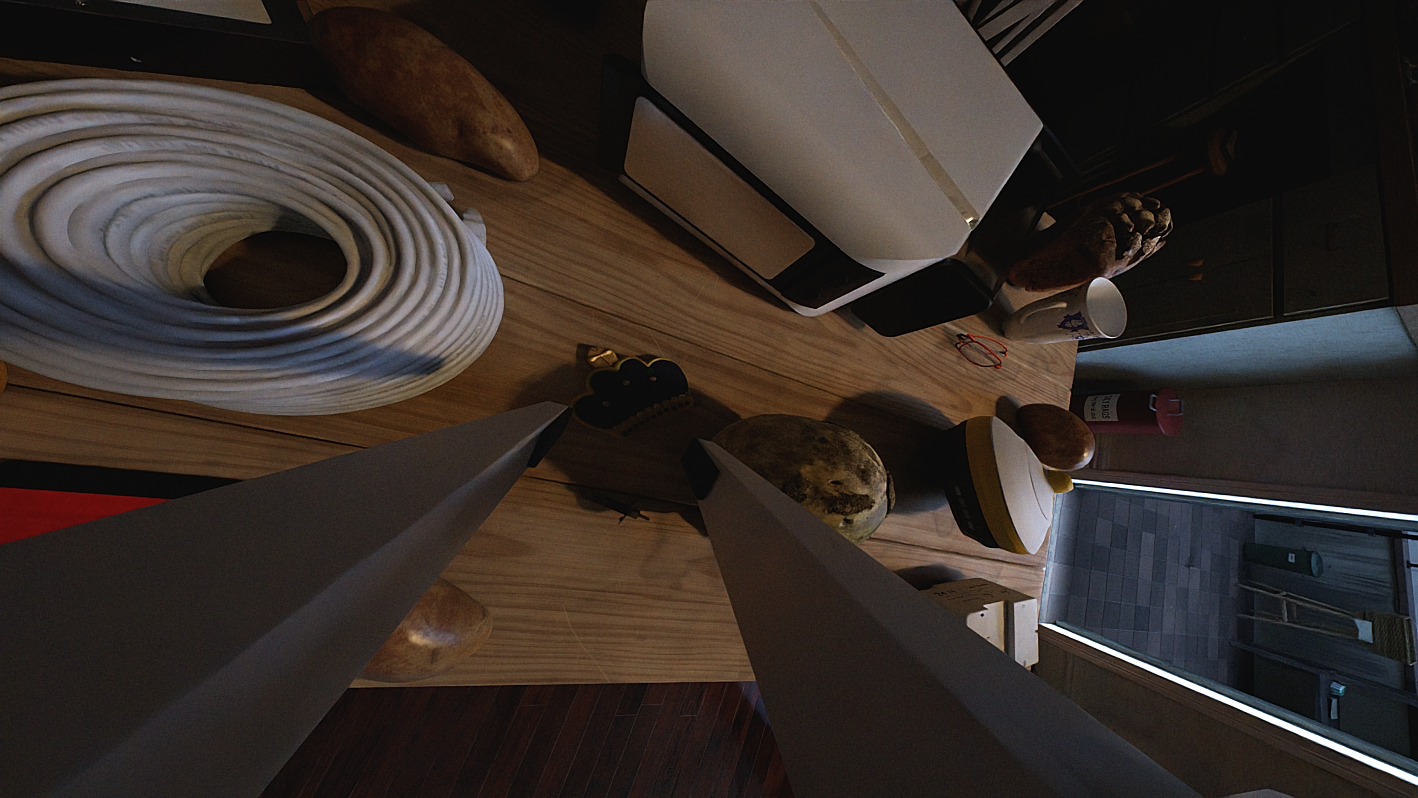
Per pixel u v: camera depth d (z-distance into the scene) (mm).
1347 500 1122
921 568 319
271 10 156
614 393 217
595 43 240
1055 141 249
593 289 226
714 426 251
